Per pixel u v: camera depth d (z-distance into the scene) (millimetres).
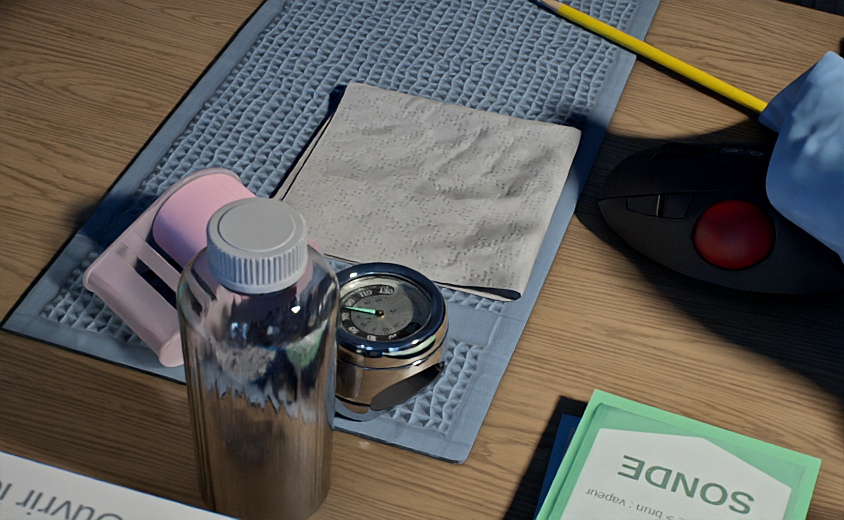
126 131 625
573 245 592
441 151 619
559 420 523
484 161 615
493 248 571
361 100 637
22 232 574
